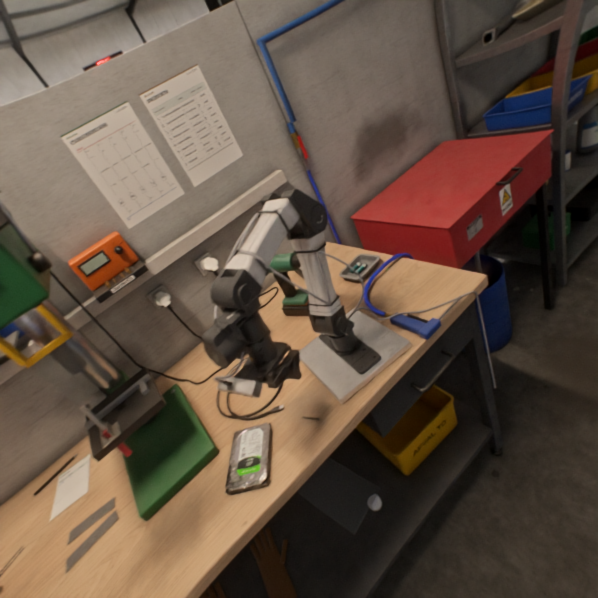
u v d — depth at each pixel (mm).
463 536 1272
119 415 849
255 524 722
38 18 13632
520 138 1424
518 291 2002
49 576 844
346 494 1357
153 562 744
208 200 1222
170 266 1207
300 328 1133
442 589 1201
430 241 1270
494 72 1862
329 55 1333
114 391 942
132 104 1035
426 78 1620
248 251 658
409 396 928
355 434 1536
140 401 855
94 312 1080
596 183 2194
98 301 996
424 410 1481
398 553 1151
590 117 1790
